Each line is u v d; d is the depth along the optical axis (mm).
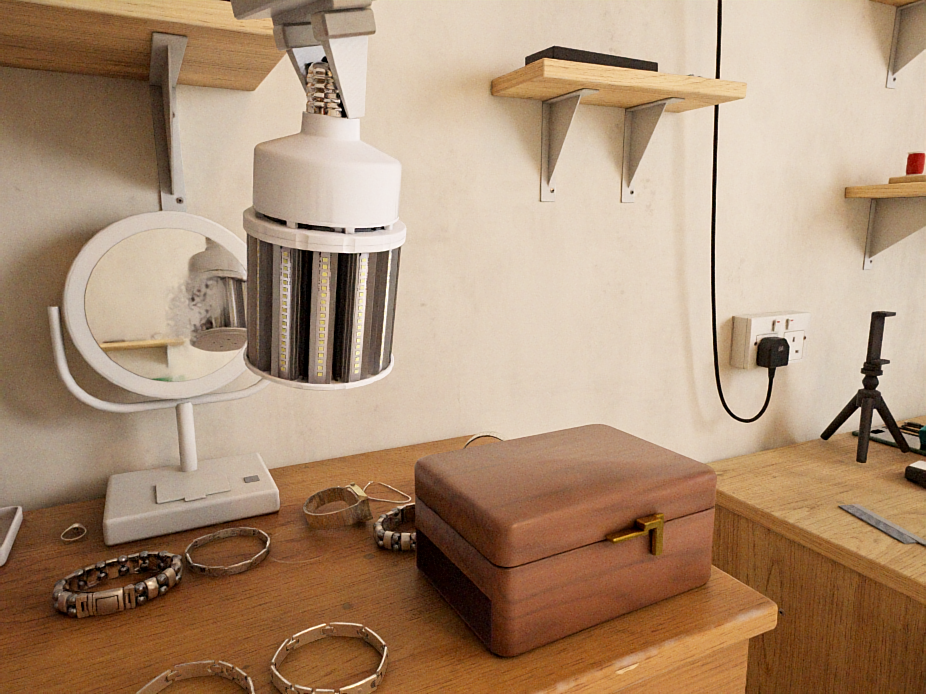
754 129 1026
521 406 913
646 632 444
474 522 422
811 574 858
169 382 635
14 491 652
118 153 643
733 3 964
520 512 412
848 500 937
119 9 442
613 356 974
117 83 634
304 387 365
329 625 439
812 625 864
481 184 827
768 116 1035
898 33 1134
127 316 617
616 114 903
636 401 1010
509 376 895
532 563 410
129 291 617
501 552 400
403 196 782
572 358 940
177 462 716
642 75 767
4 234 614
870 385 1091
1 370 630
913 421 1306
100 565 508
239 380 731
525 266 877
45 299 636
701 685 474
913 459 1099
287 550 557
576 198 897
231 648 430
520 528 400
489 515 410
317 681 398
